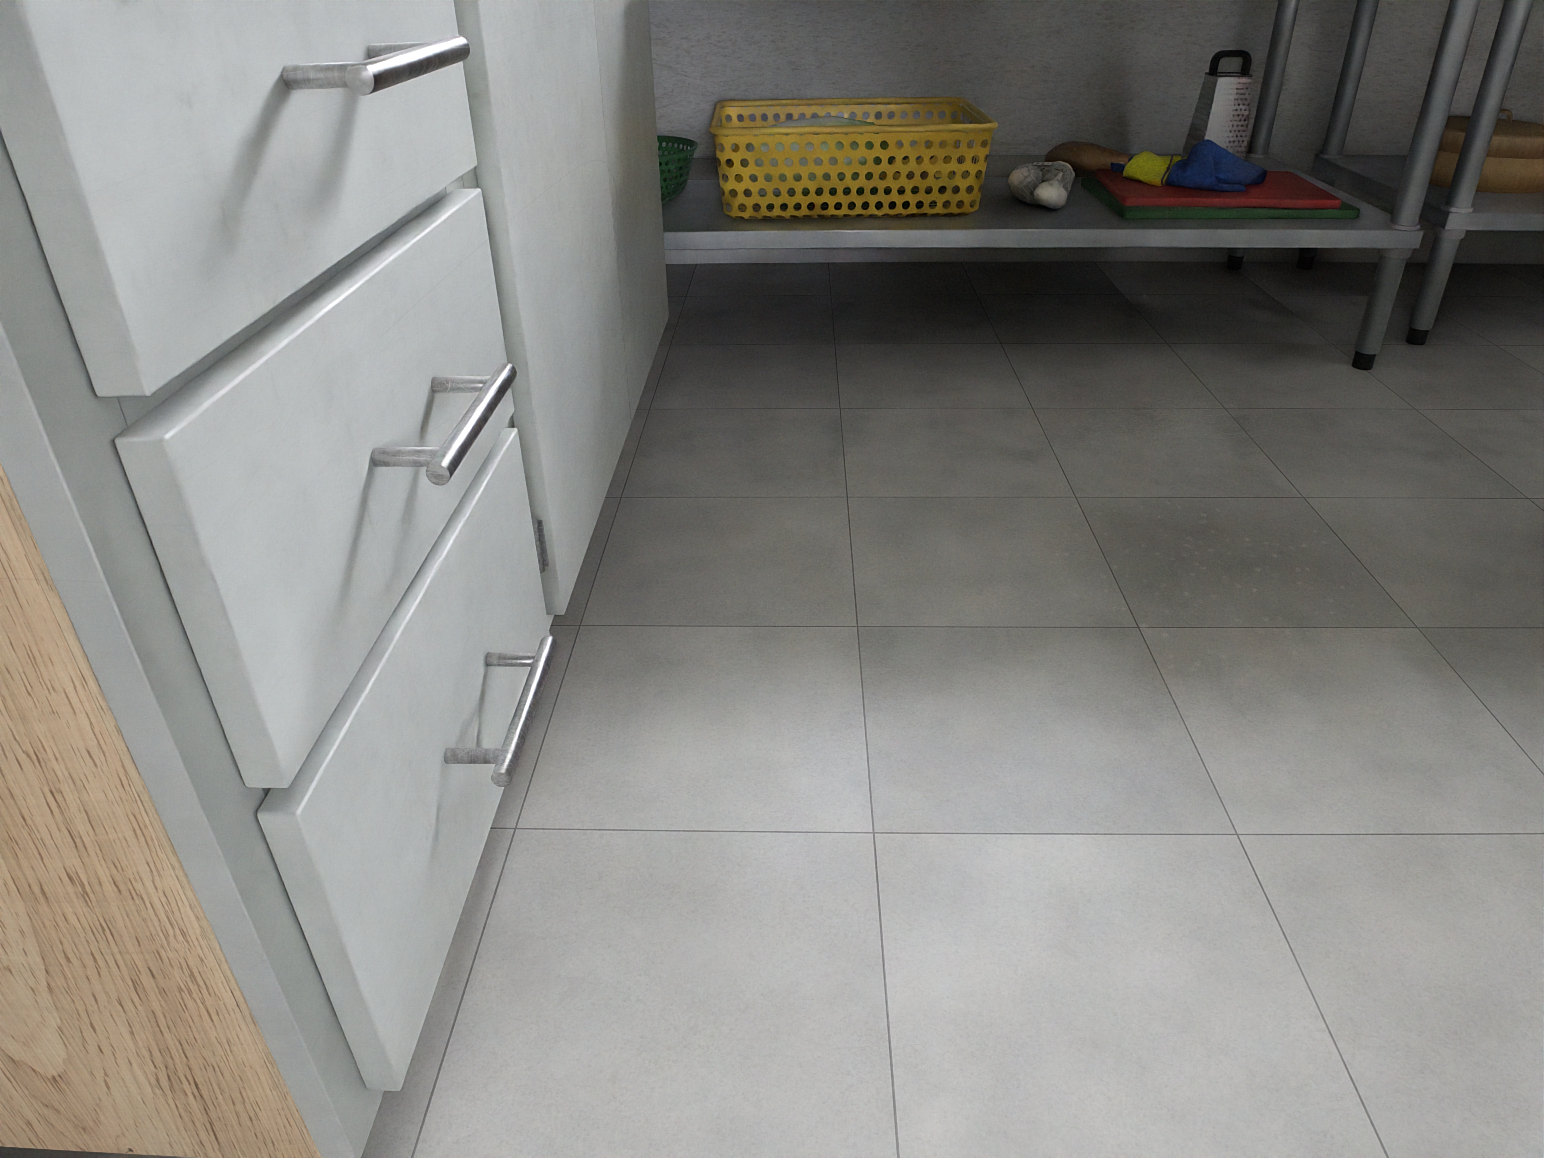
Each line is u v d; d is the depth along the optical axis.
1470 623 1.106
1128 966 0.747
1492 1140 0.628
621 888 0.819
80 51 0.291
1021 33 2.117
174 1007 0.460
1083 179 1.897
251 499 0.390
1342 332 1.918
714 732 0.978
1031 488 1.393
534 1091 0.673
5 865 0.412
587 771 0.935
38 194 0.294
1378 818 0.865
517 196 0.757
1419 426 1.550
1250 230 1.626
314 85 0.411
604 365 1.098
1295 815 0.871
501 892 0.817
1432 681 1.022
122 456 0.340
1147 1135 0.640
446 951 0.607
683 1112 0.659
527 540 0.790
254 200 0.390
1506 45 1.588
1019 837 0.857
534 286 0.807
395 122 0.526
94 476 0.330
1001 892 0.808
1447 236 1.746
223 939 0.432
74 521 0.323
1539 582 1.174
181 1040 0.473
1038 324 1.975
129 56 0.314
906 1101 0.663
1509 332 1.913
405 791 0.545
